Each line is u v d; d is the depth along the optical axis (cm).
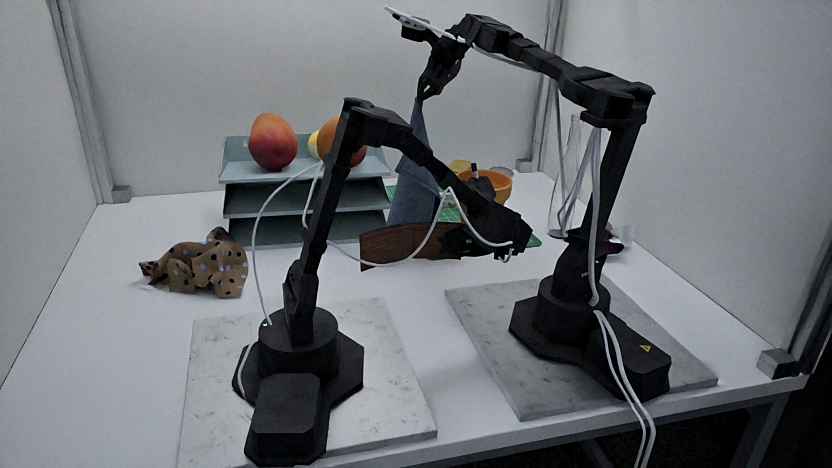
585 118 83.7
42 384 90.2
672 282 122.8
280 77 152.3
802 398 111.2
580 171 85.8
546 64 91.0
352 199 136.7
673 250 126.7
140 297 112.7
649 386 87.9
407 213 127.9
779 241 100.4
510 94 171.3
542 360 95.9
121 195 151.8
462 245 101.5
